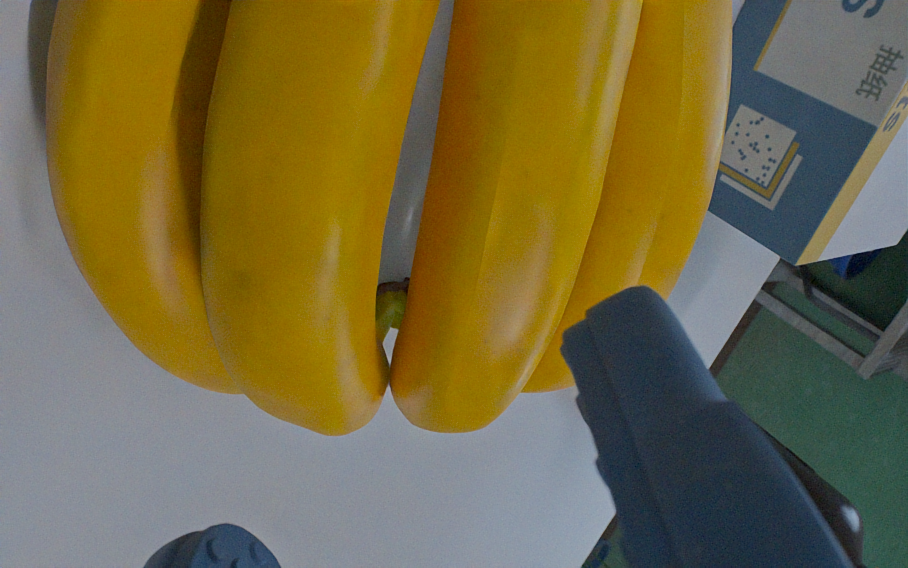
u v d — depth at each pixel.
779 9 0.276
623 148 0.156
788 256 0.284
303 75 0.119
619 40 0.127
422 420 0.183
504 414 0.361
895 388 2.160
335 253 0.130
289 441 0.272
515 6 0.124
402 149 0.224
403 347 0.173
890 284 2.163
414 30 0.124
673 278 0.175
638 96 0.152
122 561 0.254
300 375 0.149
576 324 0.076
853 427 2.245
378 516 0.343
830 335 1.905
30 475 0.210
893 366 1.923
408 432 0.317
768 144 0.285
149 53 0.132
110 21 0.128
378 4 0.118
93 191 0.142
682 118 0.153
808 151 0.274
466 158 0.134
